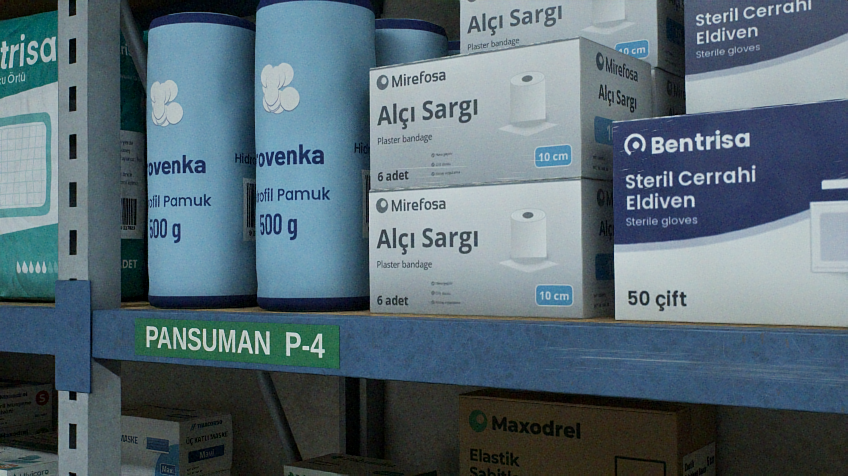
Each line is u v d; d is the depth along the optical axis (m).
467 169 0.831
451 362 0.768
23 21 1.209
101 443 1.027
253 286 1.024
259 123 0.938
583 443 1.079
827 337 0.612
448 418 1.368
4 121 1.214
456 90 0.839
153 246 1.009
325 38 0.915
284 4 0.920
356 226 0.925
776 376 0.629
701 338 0.656
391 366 0.800
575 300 0.772
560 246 0.780
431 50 1.043
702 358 0.656
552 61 0.786
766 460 1.124
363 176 0.933
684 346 0.663
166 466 1.368
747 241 0.689
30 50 1.193
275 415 1.270
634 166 0.739
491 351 0.747
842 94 0.799
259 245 0.940
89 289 1.015
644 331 0.679
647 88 0.879
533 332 0.727
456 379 0.765
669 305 0.721
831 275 0.656
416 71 0.864
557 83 0.783
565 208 0.778
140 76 1.113
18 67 1.205
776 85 0.829
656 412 1.034
